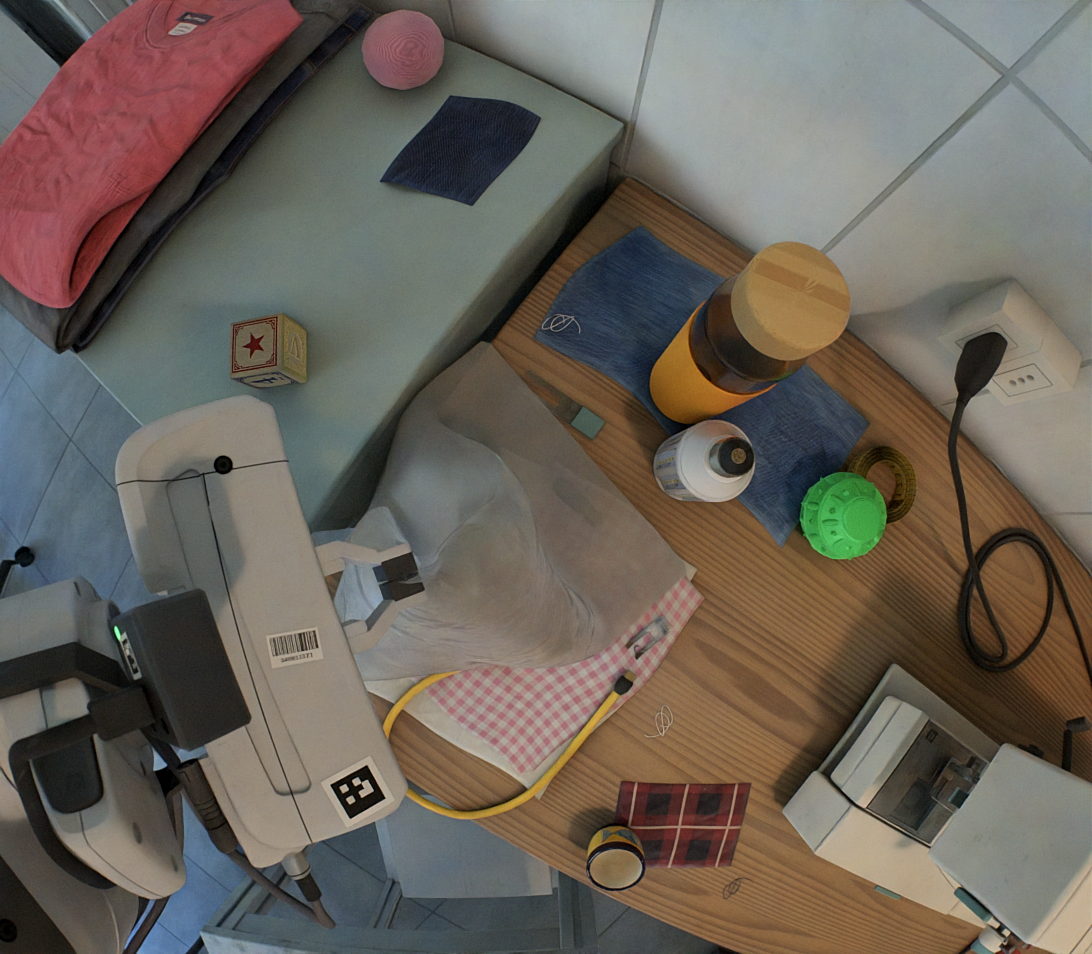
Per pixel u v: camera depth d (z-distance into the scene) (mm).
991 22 148
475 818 428
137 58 315
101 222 313
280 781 184
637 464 455
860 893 425
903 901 423
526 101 404
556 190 398
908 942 418
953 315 336
